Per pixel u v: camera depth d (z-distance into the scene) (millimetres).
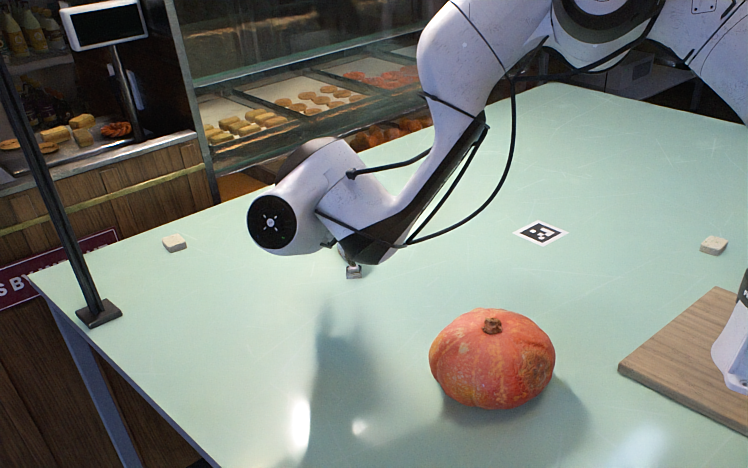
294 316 1156
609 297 1171
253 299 1202
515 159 1667
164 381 1028
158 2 1339
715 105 4446
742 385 940
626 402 959
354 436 922
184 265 1305
